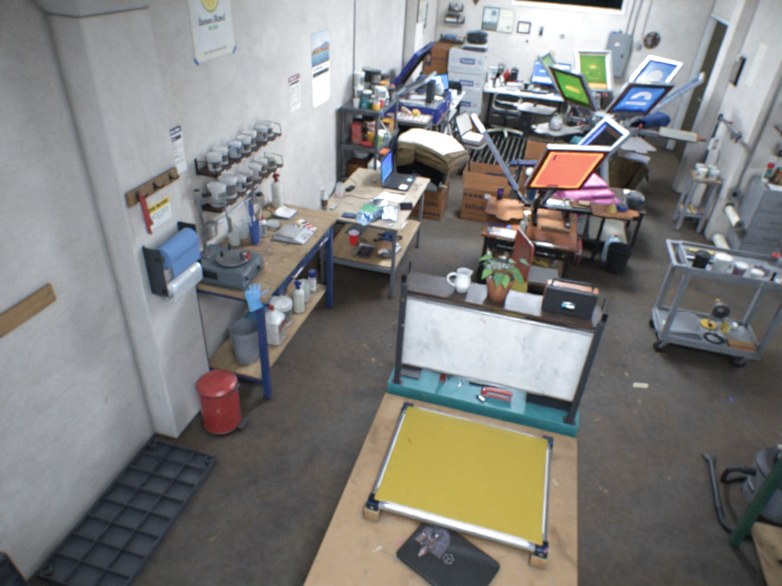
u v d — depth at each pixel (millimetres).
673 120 9145
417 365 2735
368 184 5375
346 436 3655
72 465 2905
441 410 2721
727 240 6355
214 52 3411
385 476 2251
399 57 7547
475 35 8589
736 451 3757
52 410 2696
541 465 2349
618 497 3384
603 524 3220
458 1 9078
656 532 3197
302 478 3358
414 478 2258
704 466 3630
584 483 3455
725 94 6885
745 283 4107
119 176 2598
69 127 2470
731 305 5315
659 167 8550
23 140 2262
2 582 2441
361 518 2197
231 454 3476
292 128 4702
